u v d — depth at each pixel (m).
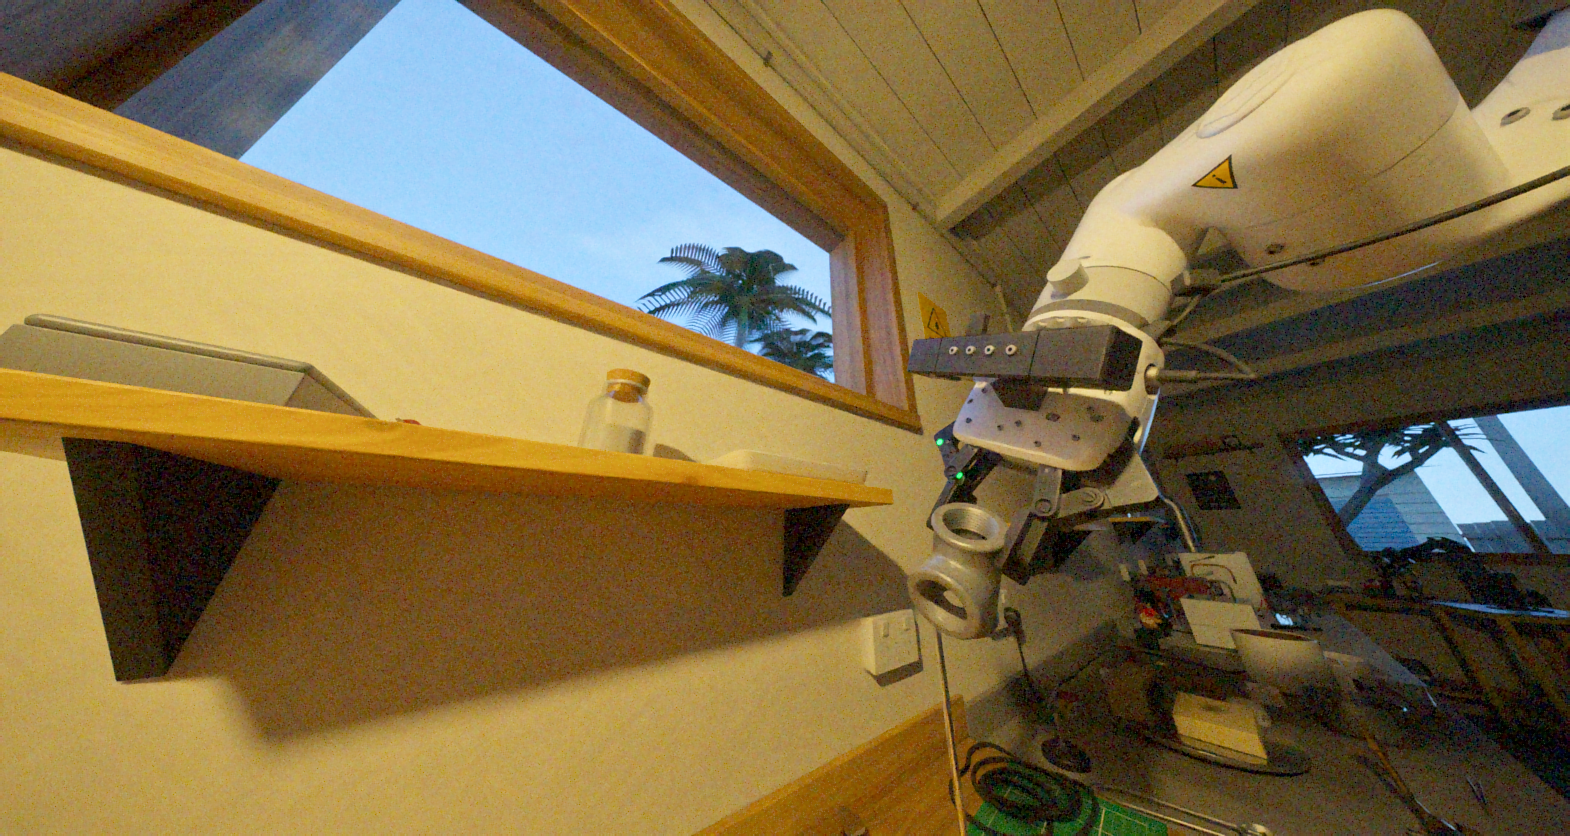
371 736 0.238
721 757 0.366
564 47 0.743
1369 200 0.159
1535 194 0.150
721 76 0.790
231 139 0.423
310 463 0.194
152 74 0.326
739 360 0.525
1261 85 0.160
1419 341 2.362
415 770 0.245
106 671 0.192
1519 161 0.155
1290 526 3.274
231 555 0.221
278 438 0.159
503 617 0.296
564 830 0.281
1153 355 0.195
